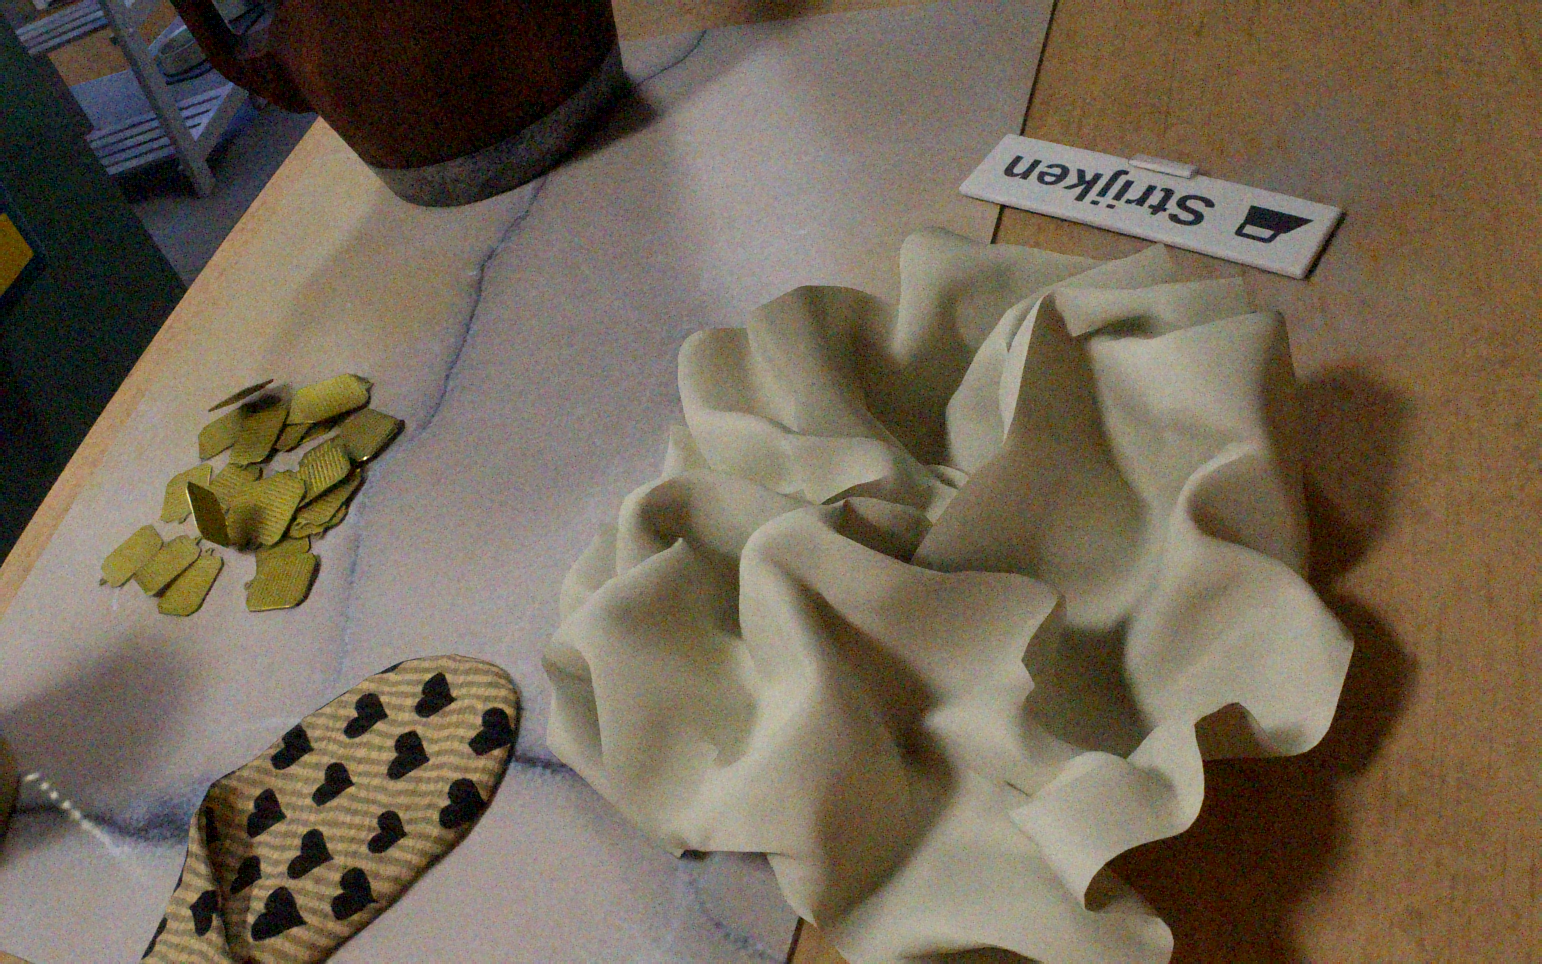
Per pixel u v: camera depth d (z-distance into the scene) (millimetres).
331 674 398
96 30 2474
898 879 277
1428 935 258
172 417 516
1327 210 396
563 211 520
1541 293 355
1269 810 288
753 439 342
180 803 383
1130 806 251
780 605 296
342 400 478
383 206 568
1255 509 303
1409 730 289
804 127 508
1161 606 302
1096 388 336
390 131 511
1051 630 300
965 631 304
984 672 301
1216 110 448
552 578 396
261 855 356
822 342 357
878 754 283
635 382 441
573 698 341
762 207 482
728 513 330
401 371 485
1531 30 430
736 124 524
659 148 529
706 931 309
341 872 343
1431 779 280
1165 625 302
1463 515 319
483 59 492
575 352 461
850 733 280
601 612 306
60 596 466
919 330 373
